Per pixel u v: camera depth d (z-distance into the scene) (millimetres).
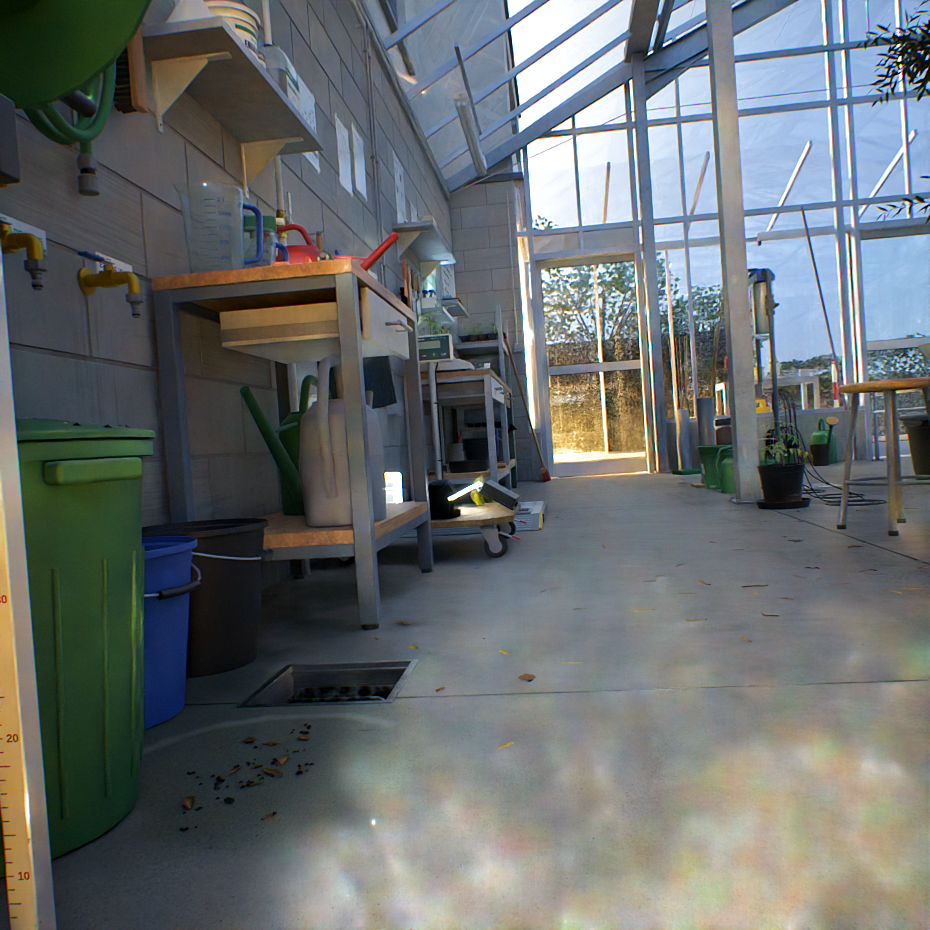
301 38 3178
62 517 814
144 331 1806
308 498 1905
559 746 1038
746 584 2005
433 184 6716
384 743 1091
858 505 3598
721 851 755
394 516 2048
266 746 1111
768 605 1758
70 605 825
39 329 1437
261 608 2129
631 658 1419
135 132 1825
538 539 3184
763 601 1801
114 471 824
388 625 1819
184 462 1824
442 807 886
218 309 2090
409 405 2527
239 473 2285
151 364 1828
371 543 1777
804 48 7271
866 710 1091
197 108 2165
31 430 778
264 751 1092
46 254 1468
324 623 1887
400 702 1262
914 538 2555
